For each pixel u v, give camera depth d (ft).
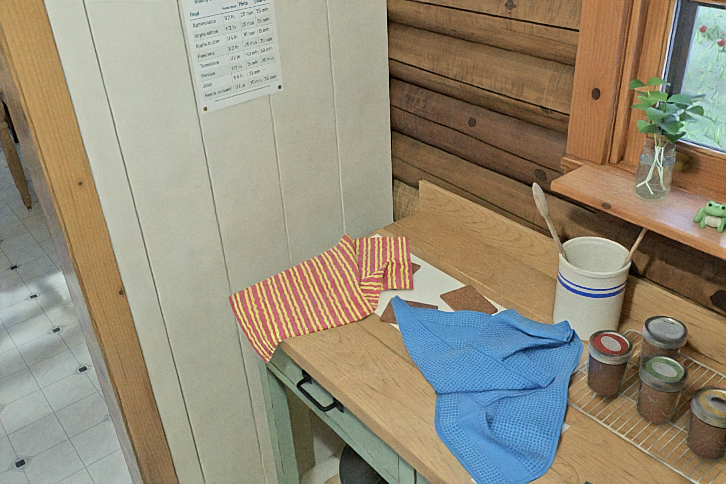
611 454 3.704
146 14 4.460
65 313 10.110
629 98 4.285
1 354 9.375
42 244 11.888
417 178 6.211
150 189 4.952
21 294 10.600
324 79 5.552
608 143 4.448
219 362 6.000
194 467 6.296
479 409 3.992
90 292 4.906
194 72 4.822
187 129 4.956
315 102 5.583
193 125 4.974
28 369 9.076
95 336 5.152
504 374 4.153
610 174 4.383
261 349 4.833
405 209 6.520
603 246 4.558
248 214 5.588
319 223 6.118
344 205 6.227
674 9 3.951
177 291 5.437
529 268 5.259
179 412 5.930
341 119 5.822
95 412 8.326
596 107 4.362
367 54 5.732
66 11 4.152
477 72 5.155
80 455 7.756
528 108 4.905
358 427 4.477
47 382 8.837
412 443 3.845
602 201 4.099
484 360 4.230
